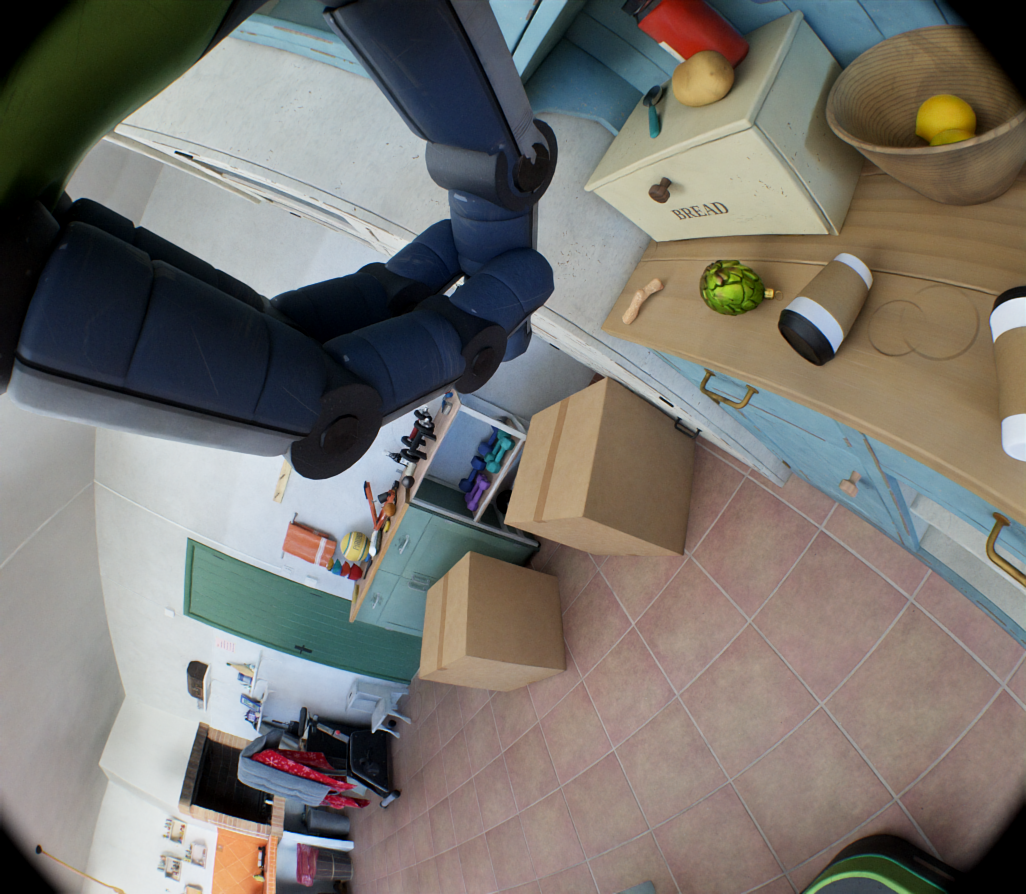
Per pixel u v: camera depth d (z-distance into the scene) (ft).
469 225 0.244
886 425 0.725
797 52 0.647
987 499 0.447
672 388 2.733
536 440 5.343
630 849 2.812
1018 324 0.300
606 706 4.323
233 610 7.932
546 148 0.208
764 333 1.221
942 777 0.932
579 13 1.213
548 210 2.066
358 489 7.435
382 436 7.126
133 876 3.539
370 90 1.545
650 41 1.219
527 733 5.274
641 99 1.640
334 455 0.187
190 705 9.100
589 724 4.391
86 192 2.694
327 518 7.530
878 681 1.869
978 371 0.484
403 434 7.204
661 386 2.705
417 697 9.314
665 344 1.747
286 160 1.612
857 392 0.831
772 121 0.766
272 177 1.633
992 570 1.220
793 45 0.634
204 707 8.365
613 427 4.223
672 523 4.406
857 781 1.538
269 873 6.132
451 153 0.203
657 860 2.488
